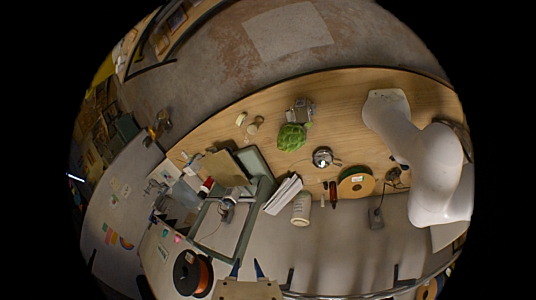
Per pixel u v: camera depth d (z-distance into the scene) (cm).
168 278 71.7
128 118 138.8
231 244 81.6
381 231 46.4
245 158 57.6
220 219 104.0
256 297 10.6
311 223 70.5
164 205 192.8
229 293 10.7
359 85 26.2
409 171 39.4
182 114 150.3
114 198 107.3
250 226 47.0
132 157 154.8
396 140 17.7
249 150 54.3
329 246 56.4
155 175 132.3
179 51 69.9
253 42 70.2
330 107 35.9
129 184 147.1
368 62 55.6
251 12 39.9
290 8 33.1
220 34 61.0
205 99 128.0
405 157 14.1
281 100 38.9
